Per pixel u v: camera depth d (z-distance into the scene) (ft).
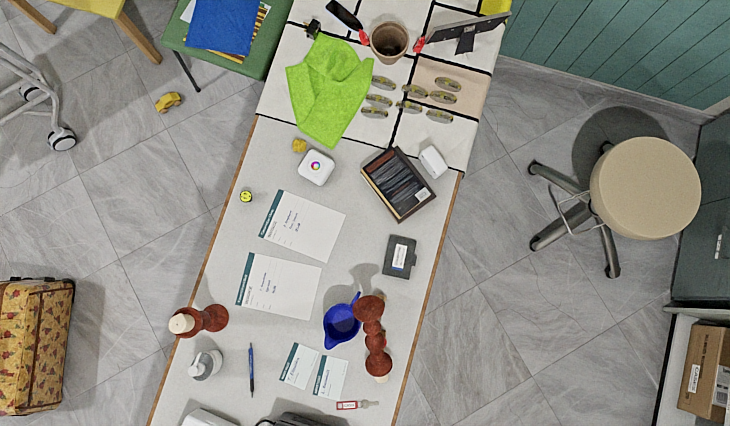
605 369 7.460
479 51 5.113
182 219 7.815
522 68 8.064
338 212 4.798
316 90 5.015
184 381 4.511
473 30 4.775
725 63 6.515
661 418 7.002
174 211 7.837
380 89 5.031
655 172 6.063
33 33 8.362
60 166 7.951
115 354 7.439
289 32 5.130
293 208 4.802
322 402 4.489
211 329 4.560
